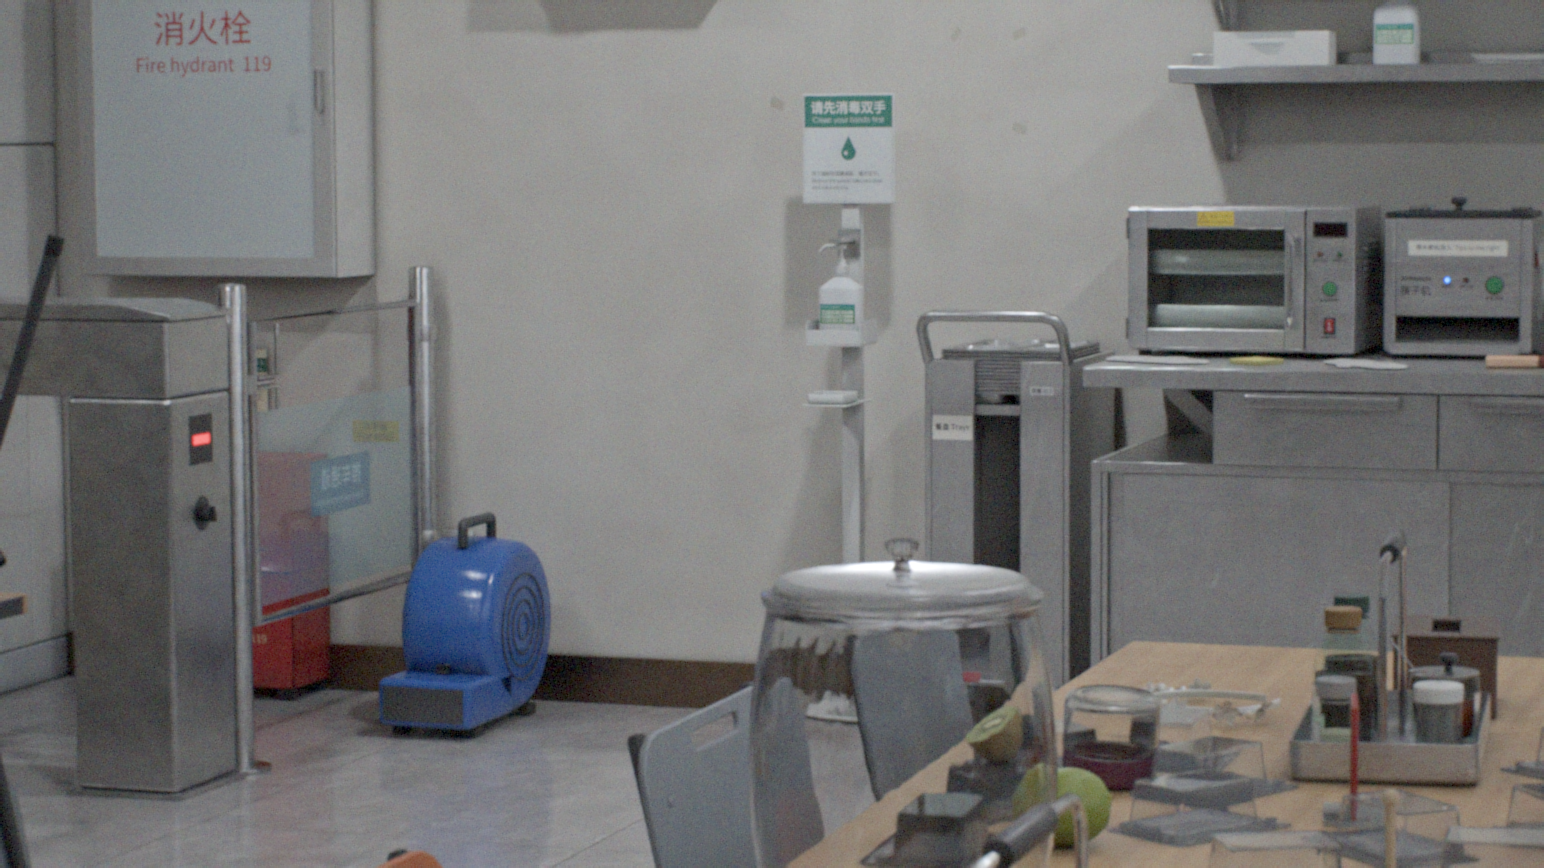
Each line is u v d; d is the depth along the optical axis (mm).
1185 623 6833
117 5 7987
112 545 6827
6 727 7676
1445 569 6660
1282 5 7340
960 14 7566
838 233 7513
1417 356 7079
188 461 6843
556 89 7883
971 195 7593
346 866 6205
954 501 7198
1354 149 7317
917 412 7674
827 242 7708
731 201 7771
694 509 7862
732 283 7787
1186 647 3783
